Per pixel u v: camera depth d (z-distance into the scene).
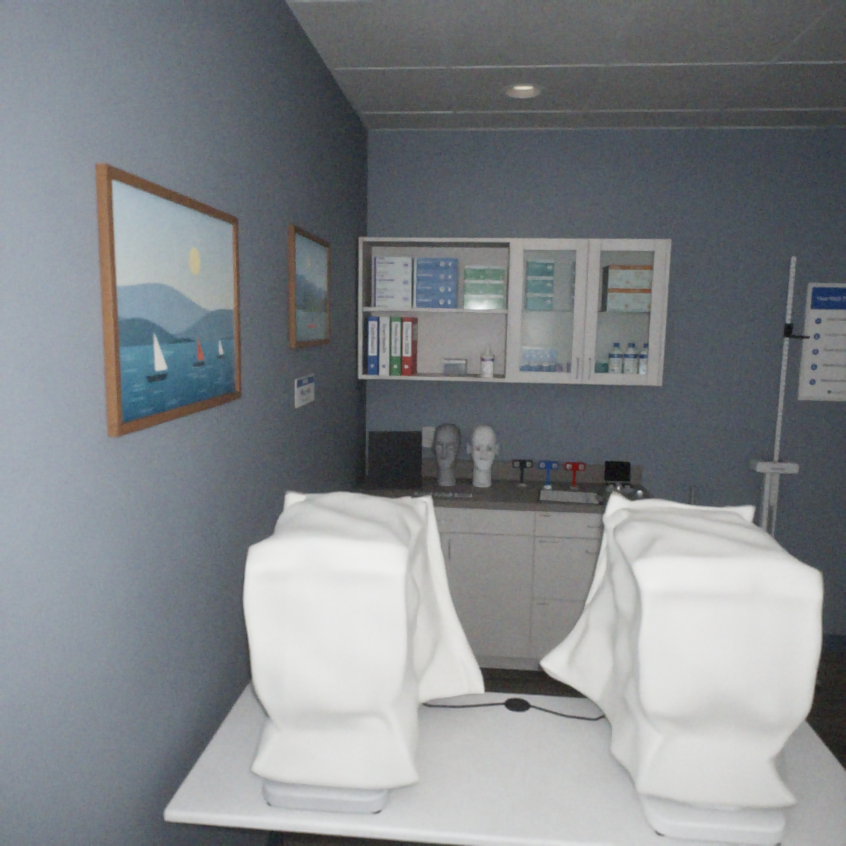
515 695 1.865
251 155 1.962
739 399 3.788
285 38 2.246
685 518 1.562
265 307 2.125
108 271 1.212
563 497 3.549
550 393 3.872
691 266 3.715
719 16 2.300
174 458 1.530
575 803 1.450
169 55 1.451
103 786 1.277
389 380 3.942
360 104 3.311
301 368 2.559
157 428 1.447
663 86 2.988
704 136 3.621
